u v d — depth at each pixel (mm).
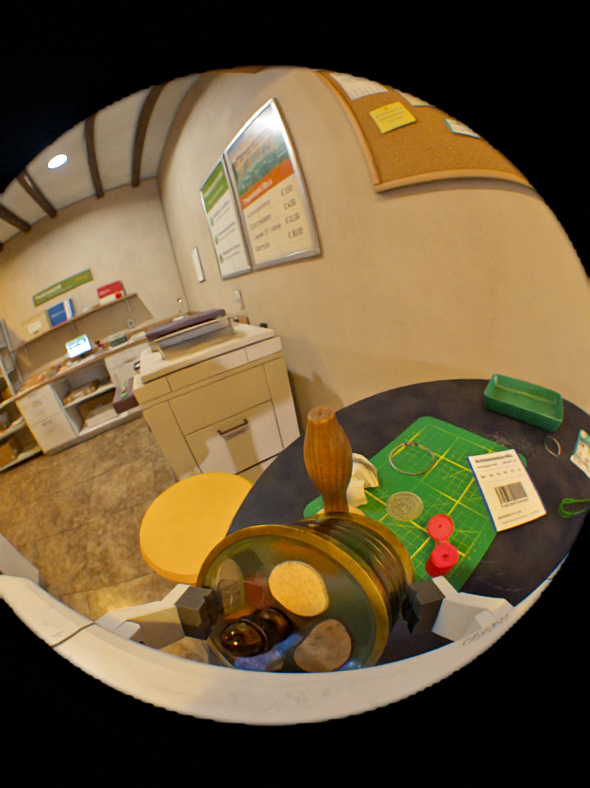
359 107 296
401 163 359
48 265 2172
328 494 136
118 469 2019
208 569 89
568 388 253
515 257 277
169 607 62
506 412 275
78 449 2490
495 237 294
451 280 443
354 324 801
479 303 405
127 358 2589
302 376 1270
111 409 2997
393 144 333
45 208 1553
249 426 1118
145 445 2308
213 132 886
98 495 1725
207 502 574
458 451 260
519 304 317
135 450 2258
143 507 1563
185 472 1047
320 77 229
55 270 2253
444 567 134
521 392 302
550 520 120
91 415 2867
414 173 353
